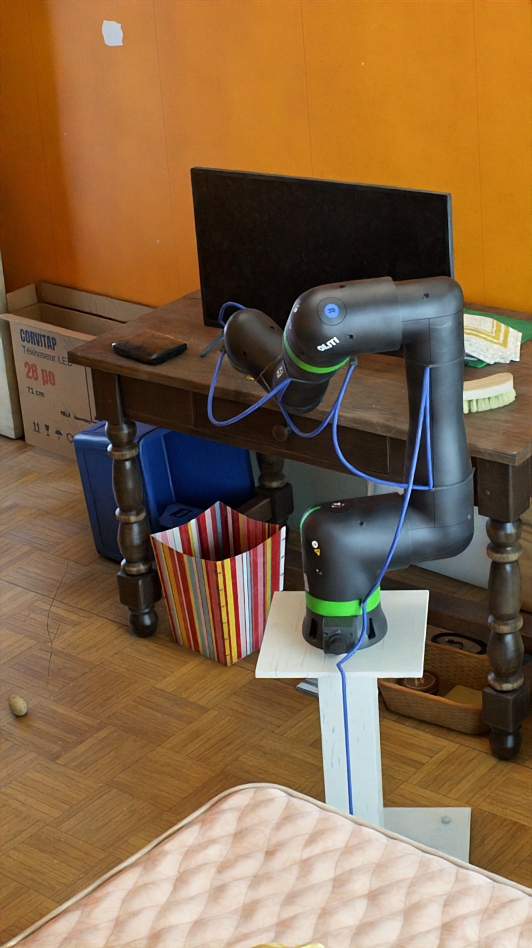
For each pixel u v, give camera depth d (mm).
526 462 3471
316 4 4248
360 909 2517
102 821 3645
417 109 4160
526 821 3535
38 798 3736
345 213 3655
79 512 5018
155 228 4946
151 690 4113
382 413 3578
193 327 4123
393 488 4564
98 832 3609
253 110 4524
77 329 5317
